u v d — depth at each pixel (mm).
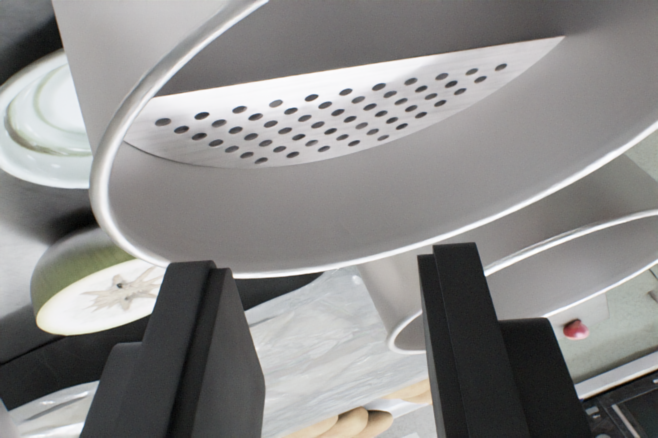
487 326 86
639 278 2440
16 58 262
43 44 260
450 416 76
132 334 481
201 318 94
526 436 72
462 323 87
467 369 80
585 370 2386
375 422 1163
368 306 503
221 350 95
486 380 79
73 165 305
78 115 289
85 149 306
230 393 96
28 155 287
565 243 375
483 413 75
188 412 80
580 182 275
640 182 285
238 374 102
